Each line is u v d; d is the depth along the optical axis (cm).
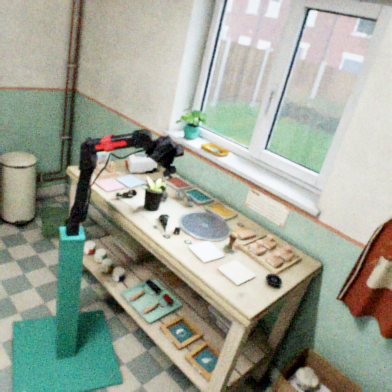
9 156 268.0
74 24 280.3
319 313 173.2
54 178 330.1
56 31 272.9
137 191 193.7
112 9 249.8
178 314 195.5
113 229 295.4
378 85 137.1
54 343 192.3
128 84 250.8
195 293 212.2
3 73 259.3
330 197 159.6
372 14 146.8
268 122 193.3
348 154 150.5
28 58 267.3
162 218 167.2
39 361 180.1
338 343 168.2
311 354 172.7
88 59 282.6
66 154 330.8
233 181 198.3
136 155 214.4
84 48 284.3
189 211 185.7
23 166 264.3
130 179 203.7
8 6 240.8
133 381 183.5
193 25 203.7
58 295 166.2
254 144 202.2
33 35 262.0
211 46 214.8
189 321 189.6
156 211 178.0
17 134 288.5
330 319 169.3
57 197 339.7
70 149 329.4
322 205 163.0
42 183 326.3
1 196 276.1
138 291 204.7
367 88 140.3
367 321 156.1
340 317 165.4
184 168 224.5
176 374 193.1
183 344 174.6
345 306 162.7
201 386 157.3
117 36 250.8
